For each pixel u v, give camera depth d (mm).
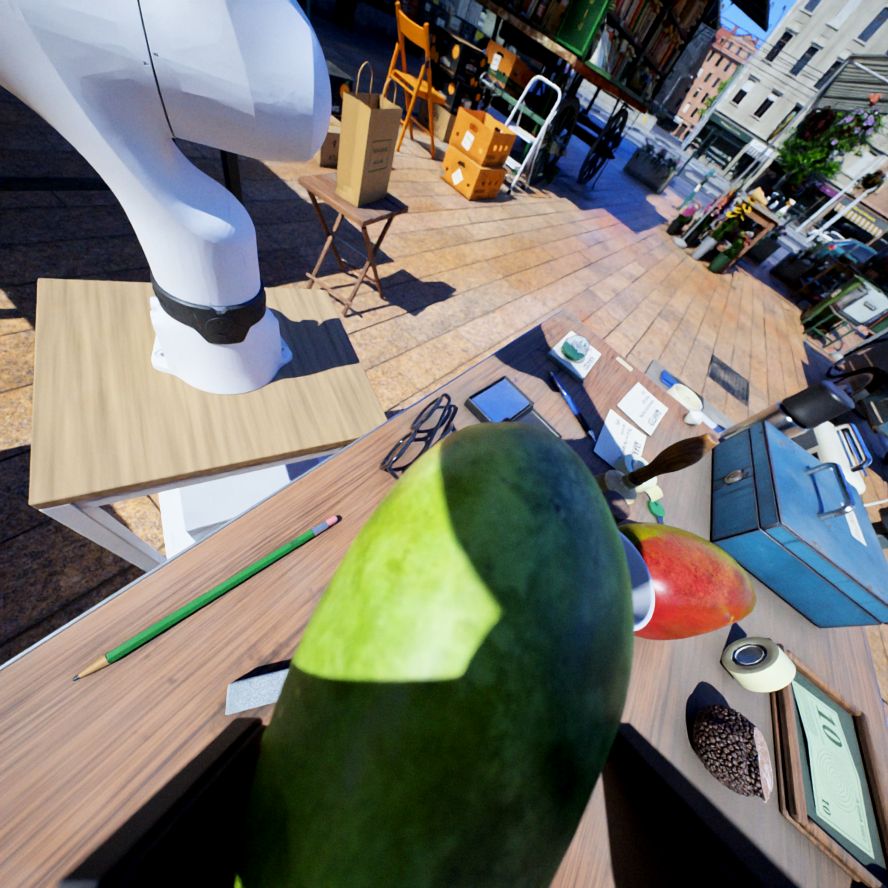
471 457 68
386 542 63
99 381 418
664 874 53
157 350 460
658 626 274
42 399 384
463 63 3306
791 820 286
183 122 253
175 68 224
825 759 324
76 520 382
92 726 182
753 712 337
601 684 57
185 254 321
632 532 307
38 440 361
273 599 243
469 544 57
